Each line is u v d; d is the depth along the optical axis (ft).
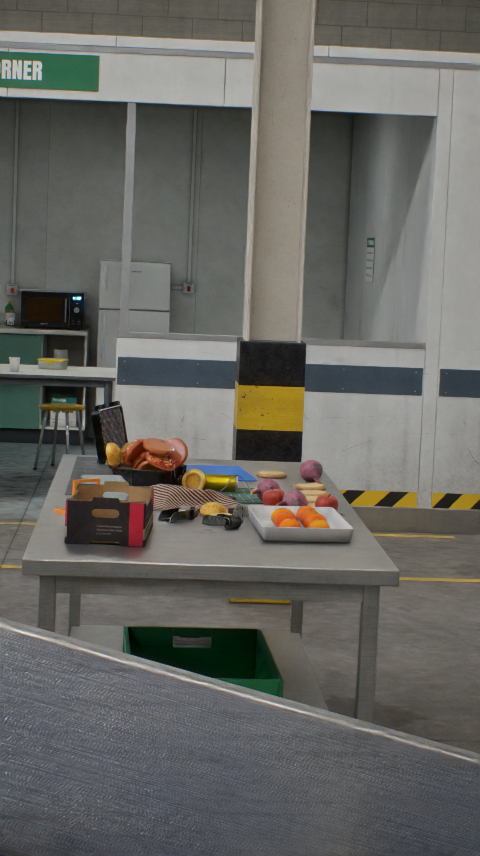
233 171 46.074
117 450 17.197
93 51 32.047
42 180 45.833
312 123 46.046
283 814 2.808
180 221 46.145
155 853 2.804
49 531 14.781
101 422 17.269
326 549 14.469
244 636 16.651
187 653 16.621
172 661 16.617
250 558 13.915
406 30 45.928
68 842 2.794
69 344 46.293
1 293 46.101
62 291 45.345
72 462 19.306
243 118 45.935
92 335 46.352
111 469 18.804
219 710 2.784
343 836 2.818
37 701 2.766
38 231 45.974
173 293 46.344
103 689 2.770
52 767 2.779
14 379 36.894
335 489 18.038
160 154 45.923
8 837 2.788
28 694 2.764
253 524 15.452
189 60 32.171
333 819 2.814
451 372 33.062
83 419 44.732
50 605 13.683
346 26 45.833
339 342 32.884
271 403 25.855
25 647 2.756
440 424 33.174
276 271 26.115
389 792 2.814
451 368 33.066
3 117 45.599
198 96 32.252
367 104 32.434
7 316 45.150
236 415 26.055
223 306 46.453
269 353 25.771
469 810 2.824
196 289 46.365
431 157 33.085
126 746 2.782
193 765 2.791
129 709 2.776
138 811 2.795
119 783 2.788
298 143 25.923
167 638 16.587
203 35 45.661
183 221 46.149
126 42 32.074
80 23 45.458
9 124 45.627
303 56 25.785
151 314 44.267
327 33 45.827
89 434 46.632
